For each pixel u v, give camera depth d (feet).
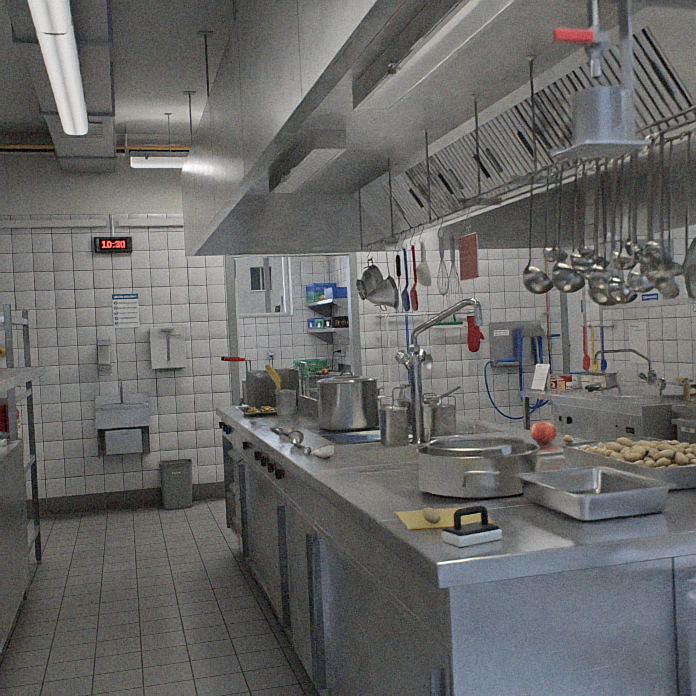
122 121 21.401
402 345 24.745
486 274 25.418
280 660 11.734
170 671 11.533
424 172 16.366
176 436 23.084
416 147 15.451
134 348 22.778
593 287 9.659
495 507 6.803
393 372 24.680
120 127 21.995
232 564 16.764
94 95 15.450
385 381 24.626
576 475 7.186
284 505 10.981
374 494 7.572
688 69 9.107
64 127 14.913
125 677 11.402
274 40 7.789
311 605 9.174
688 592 5.484
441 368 25.067
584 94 4.442
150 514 21.918
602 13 9.092
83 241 22.418
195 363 23.201
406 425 10.562
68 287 22.328
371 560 7.078
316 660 9.030
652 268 8.382
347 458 9.764
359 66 10.523
